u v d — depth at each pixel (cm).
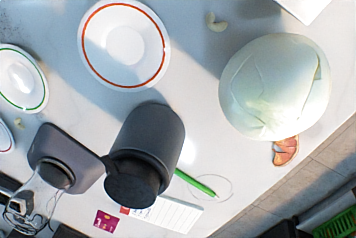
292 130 20.2
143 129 26.5
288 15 23.5
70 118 37.7
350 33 22.9
